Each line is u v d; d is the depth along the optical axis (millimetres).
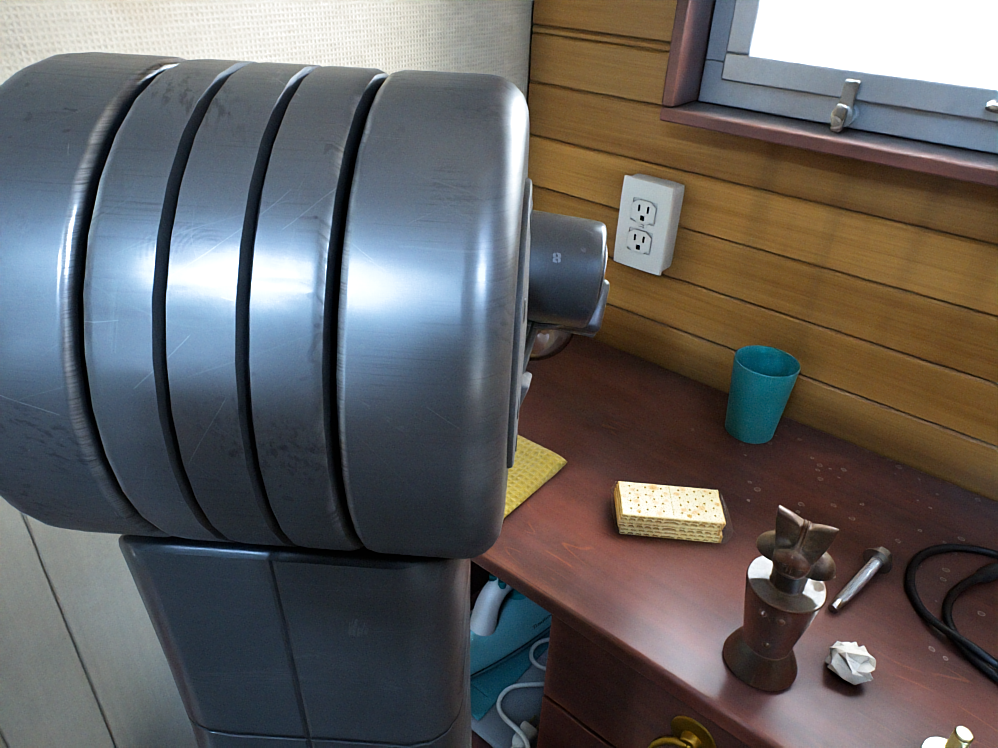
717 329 950
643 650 618
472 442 115
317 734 189
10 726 737
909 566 705
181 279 110
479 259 110
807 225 825
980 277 736
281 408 113
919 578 702
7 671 712
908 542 743
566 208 1032
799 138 731
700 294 947
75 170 114
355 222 111
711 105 830
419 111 120
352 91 125
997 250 717
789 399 923
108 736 841
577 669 698
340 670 172
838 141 710
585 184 995
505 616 1020
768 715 572
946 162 659
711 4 788
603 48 902
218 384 113
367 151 115
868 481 824
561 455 842
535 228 483
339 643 165
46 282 111
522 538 725
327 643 166
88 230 115
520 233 131
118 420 116
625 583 681
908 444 847
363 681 174
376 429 114
